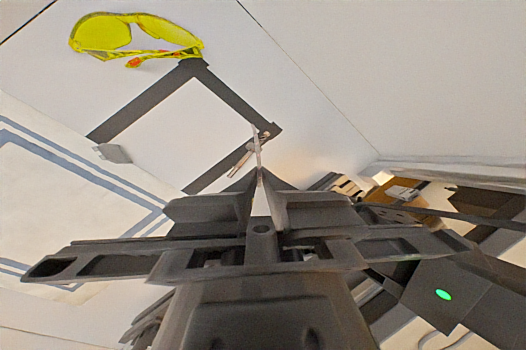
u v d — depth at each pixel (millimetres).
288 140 234
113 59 173
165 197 222
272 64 203
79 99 177
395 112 174
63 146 185
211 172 225
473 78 108
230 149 222
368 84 165
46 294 228
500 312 66
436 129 160
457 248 51
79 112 180
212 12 178
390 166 229
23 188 189
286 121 226
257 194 248
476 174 143
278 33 182
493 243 347
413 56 119
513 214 387
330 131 242
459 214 73
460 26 92
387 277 98
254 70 201
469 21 88
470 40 94
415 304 85
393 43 120
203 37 182
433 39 104
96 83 176
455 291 71
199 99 198
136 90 184
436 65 115
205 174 224
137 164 205
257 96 210
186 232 51
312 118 231
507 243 334
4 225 195
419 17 99
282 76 209
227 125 213
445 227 1053
